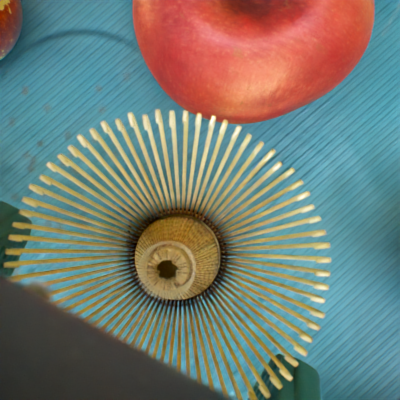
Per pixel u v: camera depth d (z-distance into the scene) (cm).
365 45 18.2
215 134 23.1
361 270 22.8
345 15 16.6
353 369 22.6
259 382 13.0
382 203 23.0
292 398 12.2
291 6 16.4
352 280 22.8
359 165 23.0
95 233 22.8
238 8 16.7
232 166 14.5
